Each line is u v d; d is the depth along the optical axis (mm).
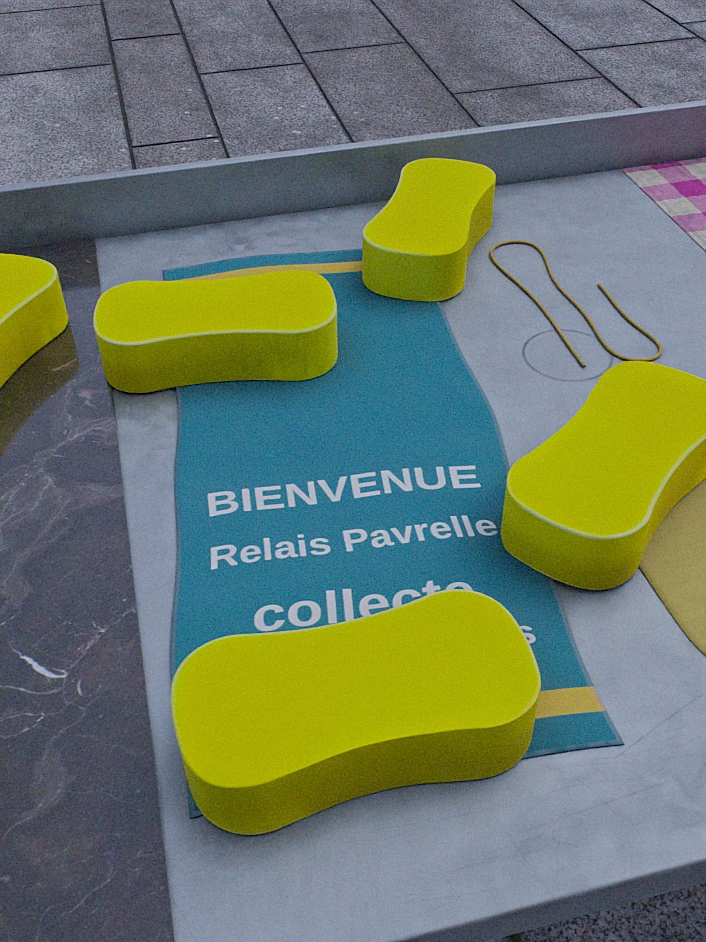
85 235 959
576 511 598
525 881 480
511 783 519
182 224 977
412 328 835
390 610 544
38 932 463
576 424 661
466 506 674
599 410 671
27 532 660
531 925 486
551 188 1025
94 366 800
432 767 508
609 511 597
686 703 554
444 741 493
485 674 511
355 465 707
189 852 494
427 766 507
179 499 683
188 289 796
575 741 535
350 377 785
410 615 541
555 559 609
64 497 685
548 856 489
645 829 499
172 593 621
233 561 639
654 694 559
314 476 699
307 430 737
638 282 886
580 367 792
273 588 622
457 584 621
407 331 832
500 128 995
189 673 515
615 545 586
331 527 661
